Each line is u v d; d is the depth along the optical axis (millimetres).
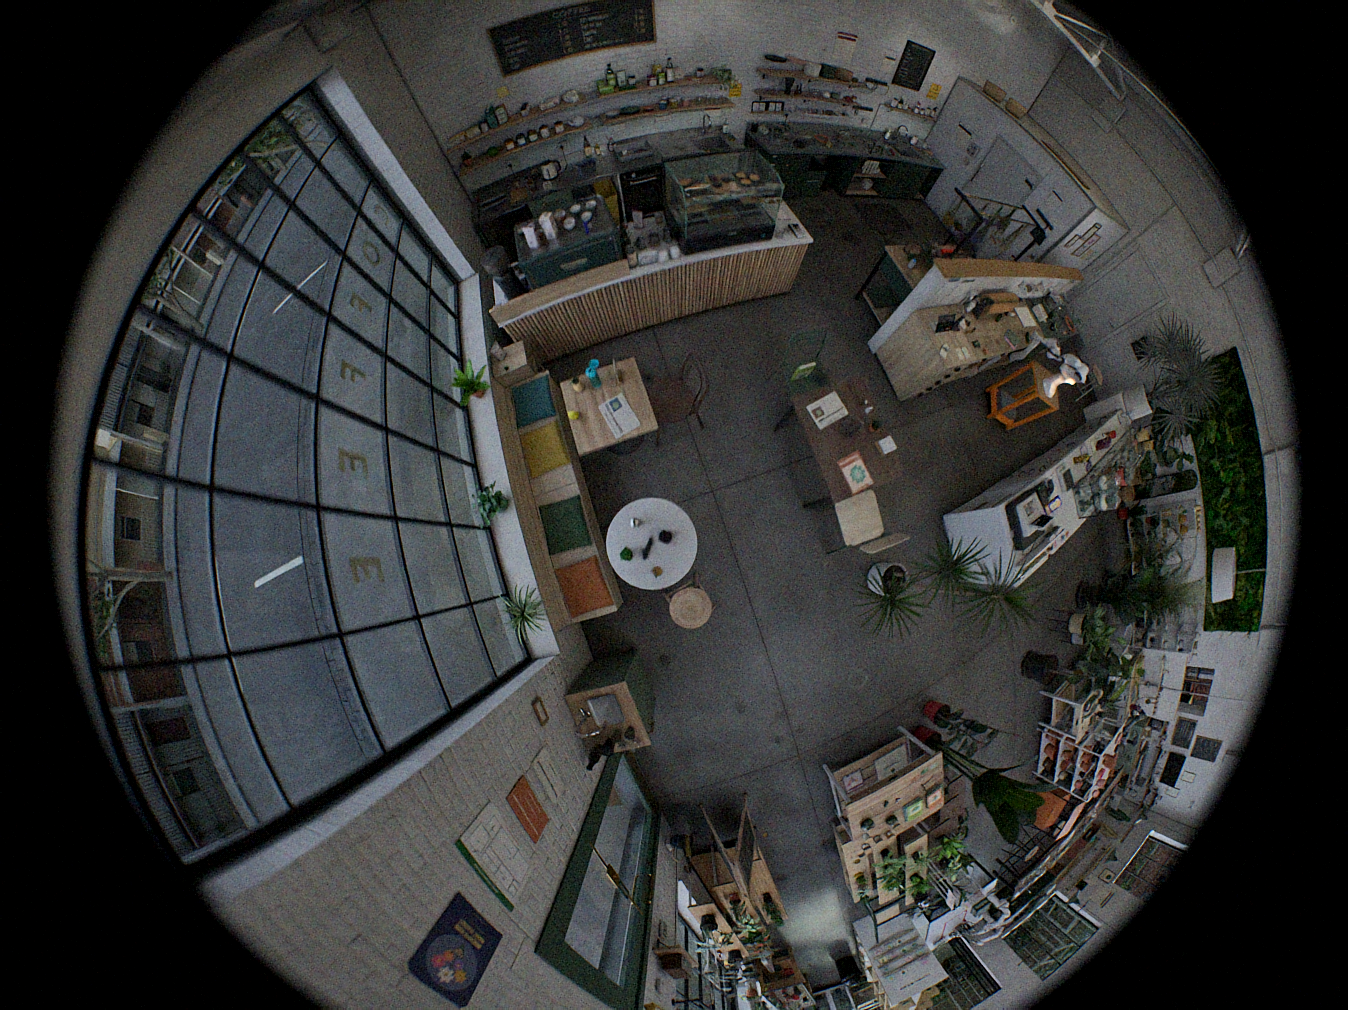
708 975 977
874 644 2966
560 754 1710
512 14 937
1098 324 2749
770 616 3043
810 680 2937
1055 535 2082
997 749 2623
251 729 339
